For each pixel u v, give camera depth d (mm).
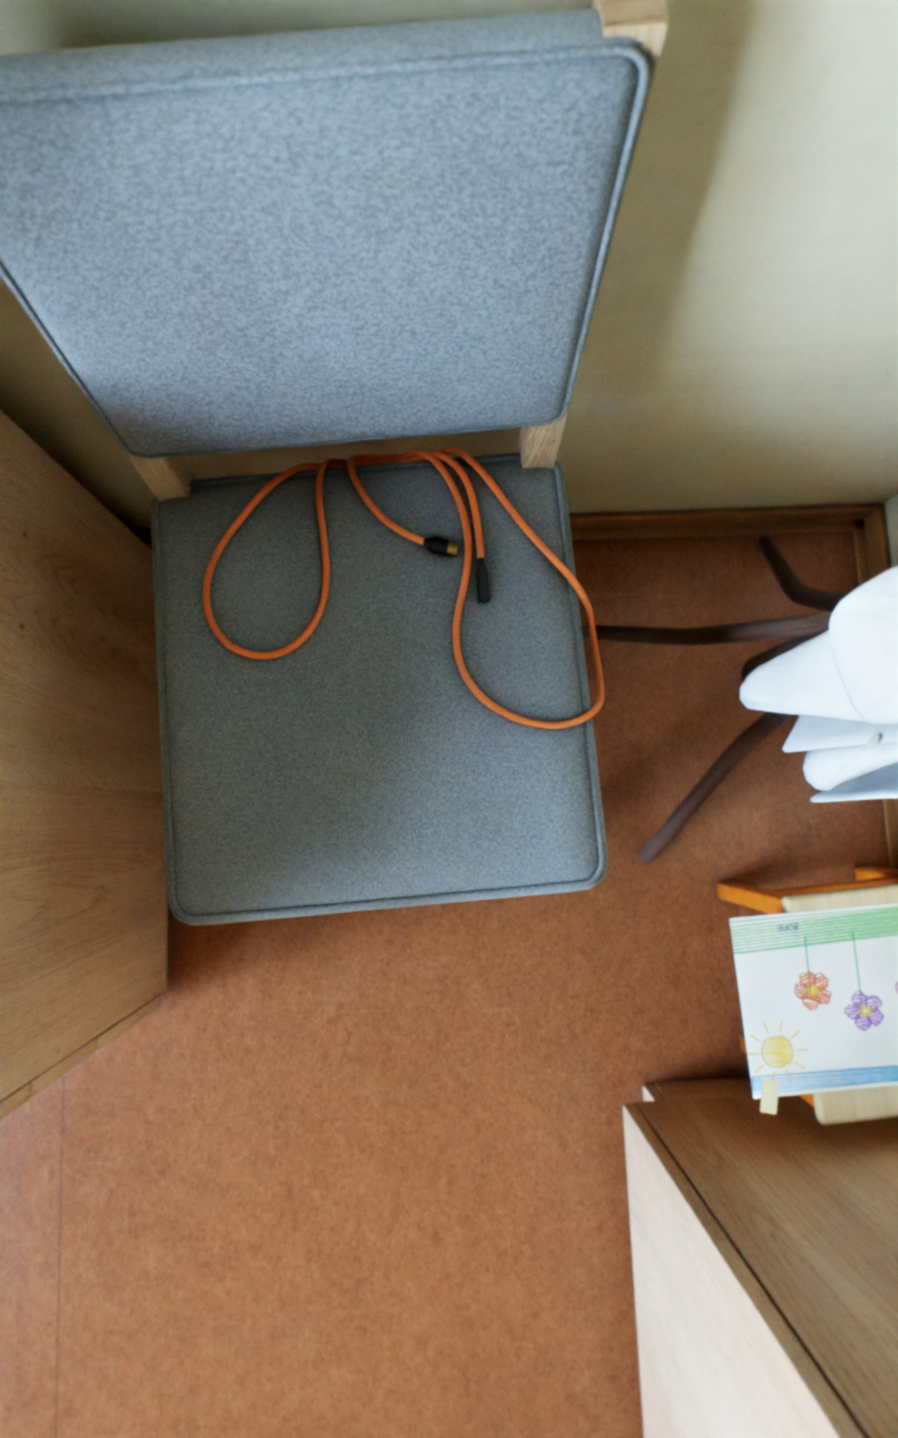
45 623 882
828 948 984
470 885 802
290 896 796
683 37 498
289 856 796
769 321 797
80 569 976
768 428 1027
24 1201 1205
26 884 821
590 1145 1218
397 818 801
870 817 1284
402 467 862
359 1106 1224
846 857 1275
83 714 971
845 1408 566
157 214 492
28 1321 1184
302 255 533
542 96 449
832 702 668
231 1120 1221
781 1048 969
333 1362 1177
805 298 762
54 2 462
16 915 799
